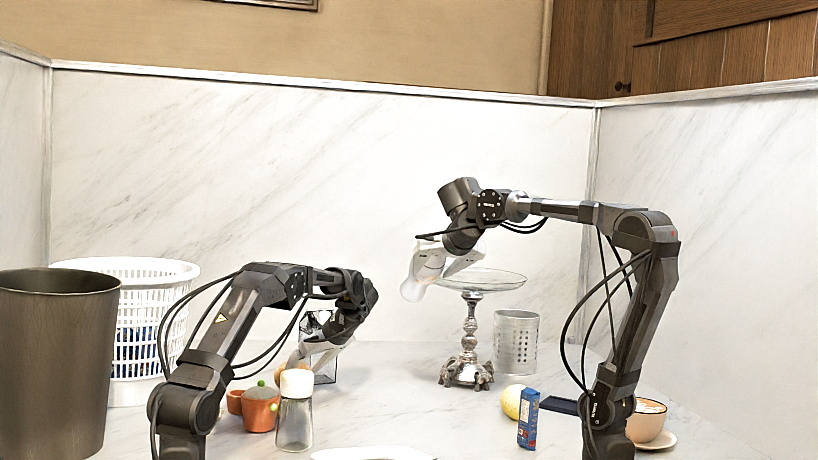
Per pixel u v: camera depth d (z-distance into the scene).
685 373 1.872
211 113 2.158
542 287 2.407
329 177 2.241
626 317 1.231
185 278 1.656
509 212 1.365
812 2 1.899
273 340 2.260
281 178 2.215
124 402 1.637
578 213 1.282
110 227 2.140
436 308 2.348
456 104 2.290
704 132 1.832
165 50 3.191
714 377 1.760
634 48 2.712
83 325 1.294
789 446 1.517
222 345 1.194
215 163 2.175
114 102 2.106
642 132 2.114
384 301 2.314
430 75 3.464
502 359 2.058
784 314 1.544
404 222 2.299
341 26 3.348
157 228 2.164
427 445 1.529
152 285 1.608
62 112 2.083
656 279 1.194
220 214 2.193
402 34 3.414
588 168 2.386
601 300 2.313
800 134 1.518
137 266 1.842
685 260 1.890
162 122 2.136
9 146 1.771
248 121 2.180
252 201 2.207
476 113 2.305
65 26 3.092
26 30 3.061
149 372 1.648
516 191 1.373
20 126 1.854
